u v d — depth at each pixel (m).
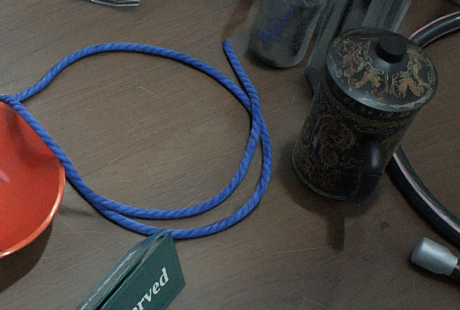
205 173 0.771
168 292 0.693
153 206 0.752
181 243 0.731
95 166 0.775
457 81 0.832
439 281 0.710
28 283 0.711
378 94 0.653
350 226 0.740
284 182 0.765
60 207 0.751
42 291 0.707
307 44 0.824
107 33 0.864
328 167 0.727
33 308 0.698
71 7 0.883
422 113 0.809
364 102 0.653
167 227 0.740
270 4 0.789
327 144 0.711
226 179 0.767
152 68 0.838
